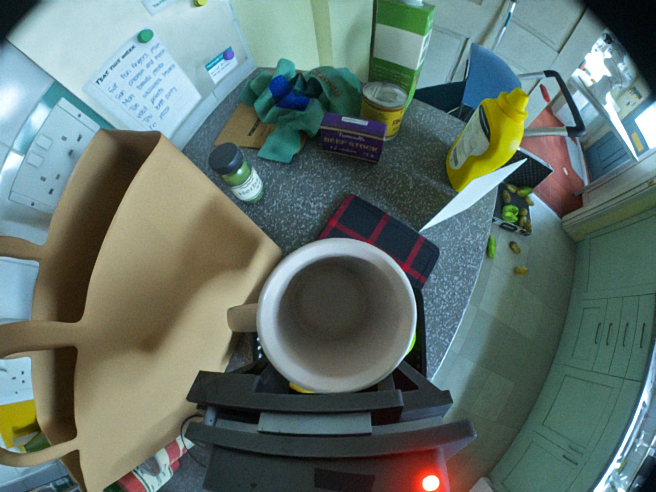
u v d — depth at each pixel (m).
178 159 0.088
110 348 0.091
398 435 0.055
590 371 0.513
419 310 0.230
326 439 0.059
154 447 0.168
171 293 0.132
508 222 1.035
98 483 0.076
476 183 0.157
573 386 0.608
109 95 0.158
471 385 1.030
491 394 0.997
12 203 0.095
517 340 1.011
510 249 1.082
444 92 0.607
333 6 0.319
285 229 0.313
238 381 0.084
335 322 0.189
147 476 0.205
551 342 0.951
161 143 0.073
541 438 0.639
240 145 0.339
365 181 0.307
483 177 0.146
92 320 0.075
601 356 0.462
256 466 0.055
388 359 0.103
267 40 0.339
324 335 0.186
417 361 0.232
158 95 0.235
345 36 0.483
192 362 0.198
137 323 0.109
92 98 0.136
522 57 0.294
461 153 0.238
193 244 0.133
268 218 0.318
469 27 0.328
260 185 0.299
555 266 1.004
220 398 0.077
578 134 0.173
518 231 1.069
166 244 0.110
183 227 0.117
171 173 0.089
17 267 0.130
